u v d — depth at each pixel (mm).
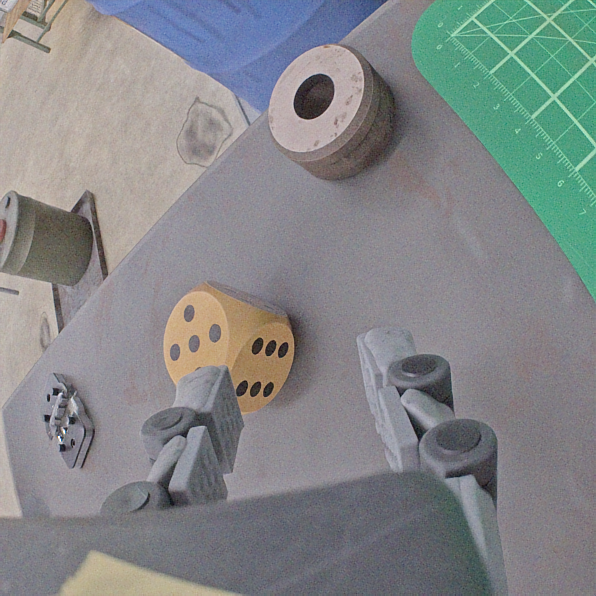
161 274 267
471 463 68
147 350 265
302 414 202
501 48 169
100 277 1813
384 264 191
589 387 138
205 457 93
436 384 93
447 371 95
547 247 154
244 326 180
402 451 79
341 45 189
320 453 194
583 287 144
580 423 138
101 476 277
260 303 202
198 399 110
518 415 152
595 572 121
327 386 197
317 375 201
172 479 84
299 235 217
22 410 350
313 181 216
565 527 134
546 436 145
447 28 184
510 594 139
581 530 130
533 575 136
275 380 200
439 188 181
